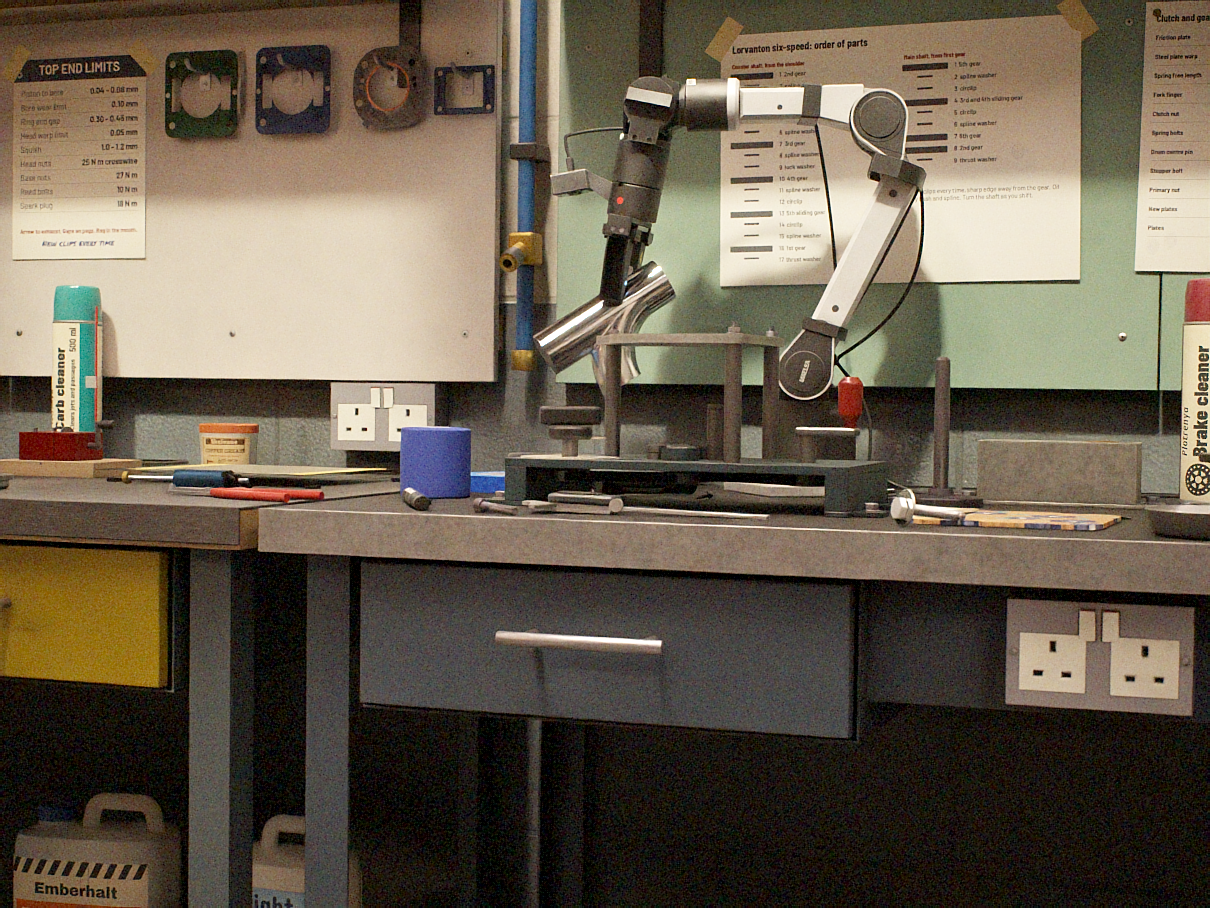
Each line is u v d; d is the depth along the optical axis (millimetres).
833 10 2276
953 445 2277
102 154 2609
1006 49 2207
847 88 2118
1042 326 2205
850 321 2278
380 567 1763
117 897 2347
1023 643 1574
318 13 2498
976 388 2233
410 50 2443
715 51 2322
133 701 2657
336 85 2492
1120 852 2226
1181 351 2156
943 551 1575
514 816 2474
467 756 2460
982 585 1628
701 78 2331
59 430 2554
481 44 2424
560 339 2157
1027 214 2205
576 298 2391
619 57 2365
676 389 2388
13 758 2725
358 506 1827
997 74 2211
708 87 2139
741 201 2316
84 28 2615
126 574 1853
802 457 1844
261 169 2531
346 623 1799
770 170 2304
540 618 1713
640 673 1683
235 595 1846
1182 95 2146
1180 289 2154
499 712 1729
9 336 2667
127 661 1855
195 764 1856
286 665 2578
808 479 1832
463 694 1739
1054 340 2201
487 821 2444
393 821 2531
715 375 2335
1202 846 2196
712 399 2373
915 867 2305
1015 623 1576
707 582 1661
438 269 2451
